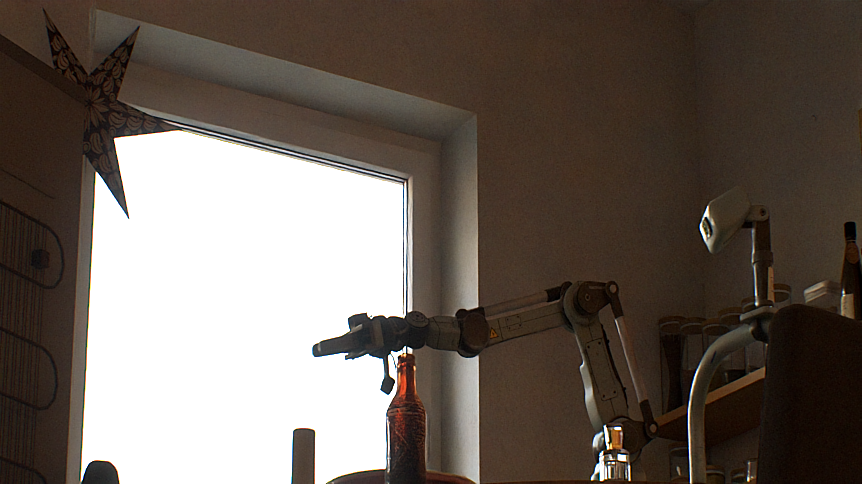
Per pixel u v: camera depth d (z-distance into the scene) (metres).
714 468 5.842
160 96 5.748
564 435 5.955
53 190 2.686
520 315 3.059
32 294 2.589
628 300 6.216
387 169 6.123
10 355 2.561
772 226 6.104
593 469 5.983
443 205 6.201
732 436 6.137
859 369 2.062
